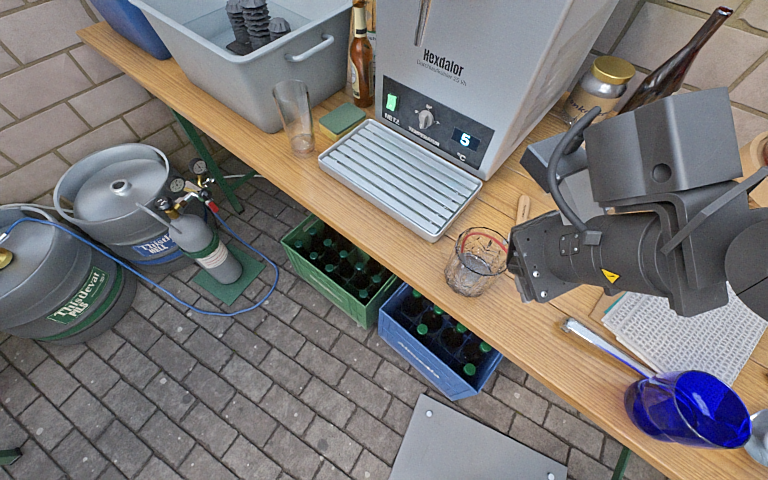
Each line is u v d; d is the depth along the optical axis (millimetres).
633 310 509
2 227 1101
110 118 1206
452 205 601
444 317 1183
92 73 1091
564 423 1112
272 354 1212
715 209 173
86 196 1146
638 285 218
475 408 1131
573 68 651
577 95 704
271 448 1060
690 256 184
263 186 1630
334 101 788
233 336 1244
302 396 1140
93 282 1121
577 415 1129
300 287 1352
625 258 218
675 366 466
